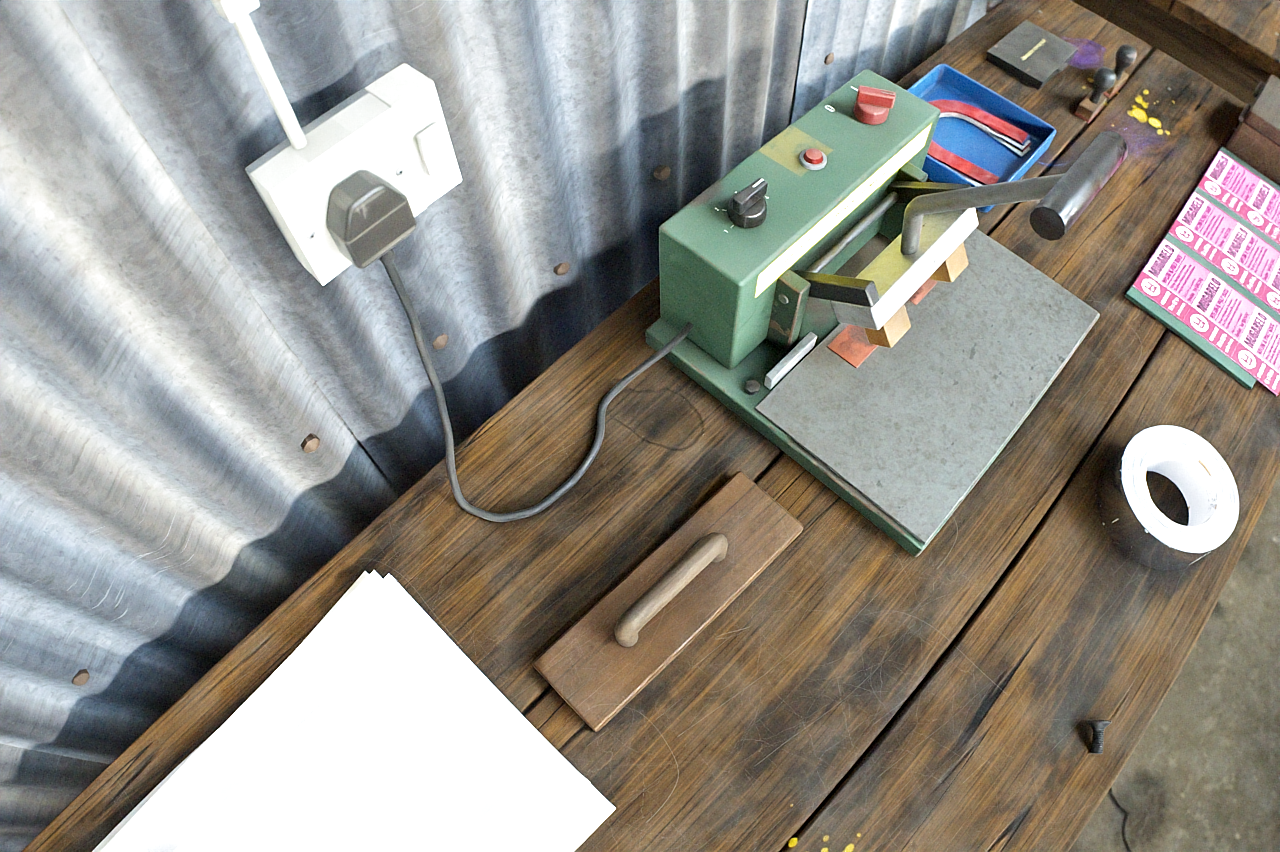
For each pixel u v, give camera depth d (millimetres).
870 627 628
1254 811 1232
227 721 592
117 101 375
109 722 690
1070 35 989
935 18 1121
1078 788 560
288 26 409
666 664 609
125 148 393
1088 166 469
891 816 560
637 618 583
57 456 467
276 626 638
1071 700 593
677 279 666
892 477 659
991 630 623
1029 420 710
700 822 564
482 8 517
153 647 678
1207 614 618
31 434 441
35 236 380
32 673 555
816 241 660
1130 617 621
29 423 438
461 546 669
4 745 592
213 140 420
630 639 592
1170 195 844
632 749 590
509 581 654
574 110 671
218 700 609
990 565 648
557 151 687
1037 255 800
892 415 686
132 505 552
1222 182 848
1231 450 690
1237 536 649
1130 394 721
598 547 666
